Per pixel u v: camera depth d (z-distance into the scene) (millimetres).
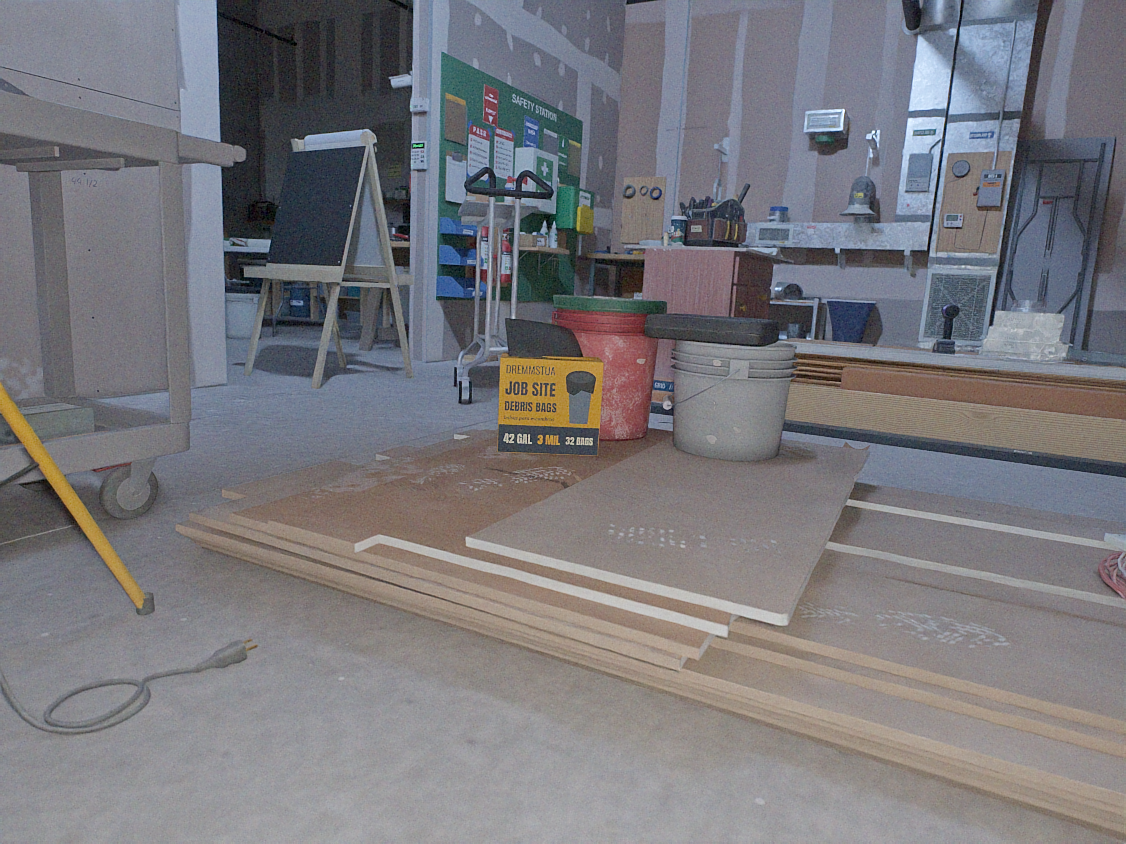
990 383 2894
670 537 1174
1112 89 5205
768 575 1037
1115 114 5215
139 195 3019
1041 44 5363
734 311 3855
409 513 1274
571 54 6011
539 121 5682
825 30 6027
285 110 8971
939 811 826
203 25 3169
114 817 752
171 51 3061
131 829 738
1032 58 5399
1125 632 1059
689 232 4062
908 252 5660
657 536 1176
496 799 808
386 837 745
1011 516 1617
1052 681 909
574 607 974
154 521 1618
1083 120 5305
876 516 1618
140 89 2968
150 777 814
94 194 2863
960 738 833
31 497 1735
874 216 6035
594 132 6554
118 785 799
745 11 6302
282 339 5956
